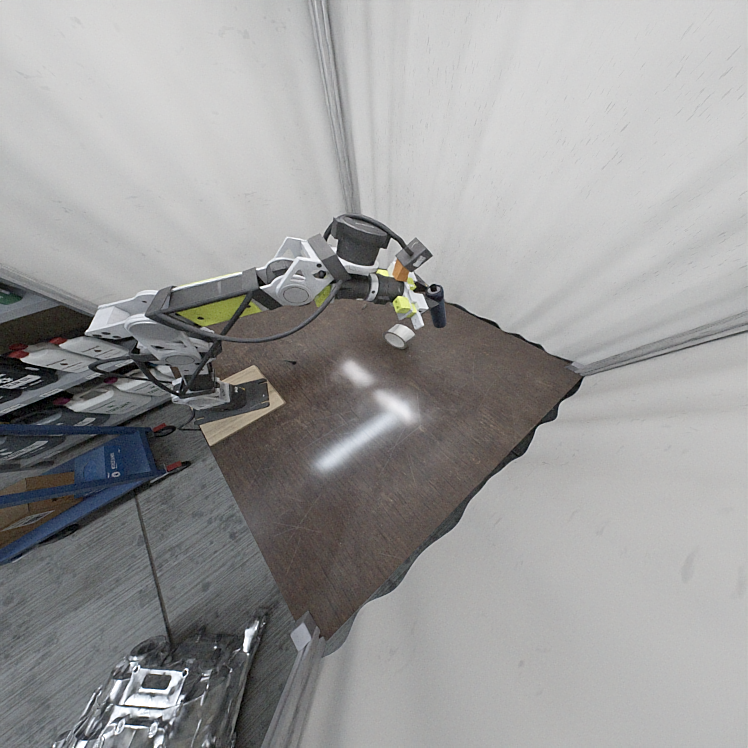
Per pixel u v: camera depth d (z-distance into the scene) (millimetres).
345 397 602
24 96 349
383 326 772
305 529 426
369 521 430
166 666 654
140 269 612
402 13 369
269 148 568
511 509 345
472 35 335
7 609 813
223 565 869
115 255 559
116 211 499
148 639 712
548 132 358
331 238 908
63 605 815
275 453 516
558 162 377
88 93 380
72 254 514
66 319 997
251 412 568
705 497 197
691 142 279
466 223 565
